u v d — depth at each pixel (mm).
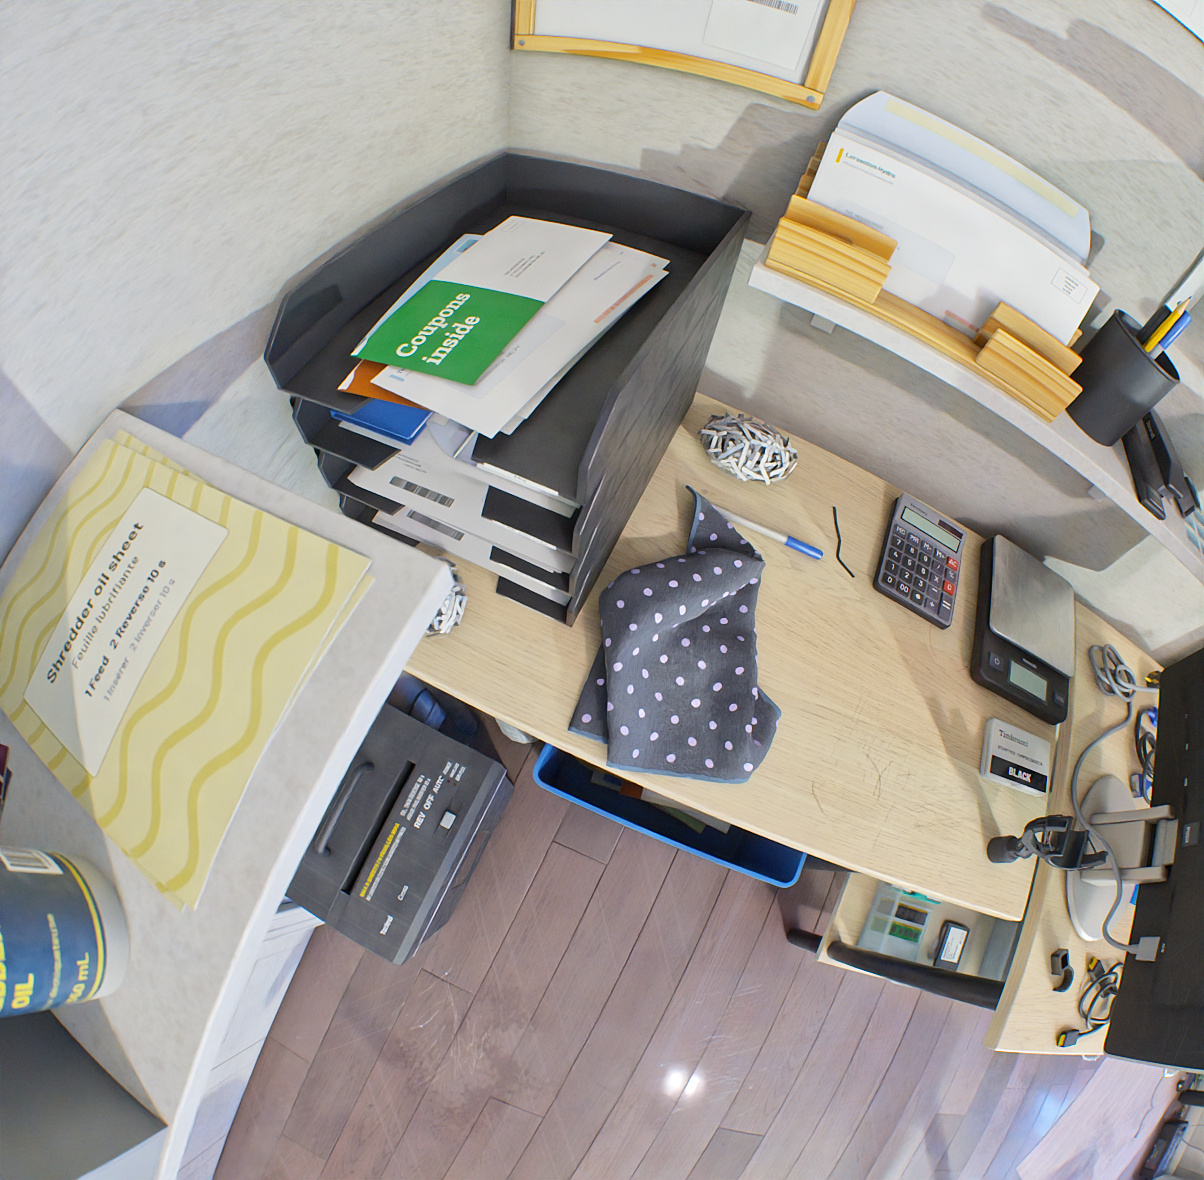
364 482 450
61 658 161
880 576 539
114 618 172
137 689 163
